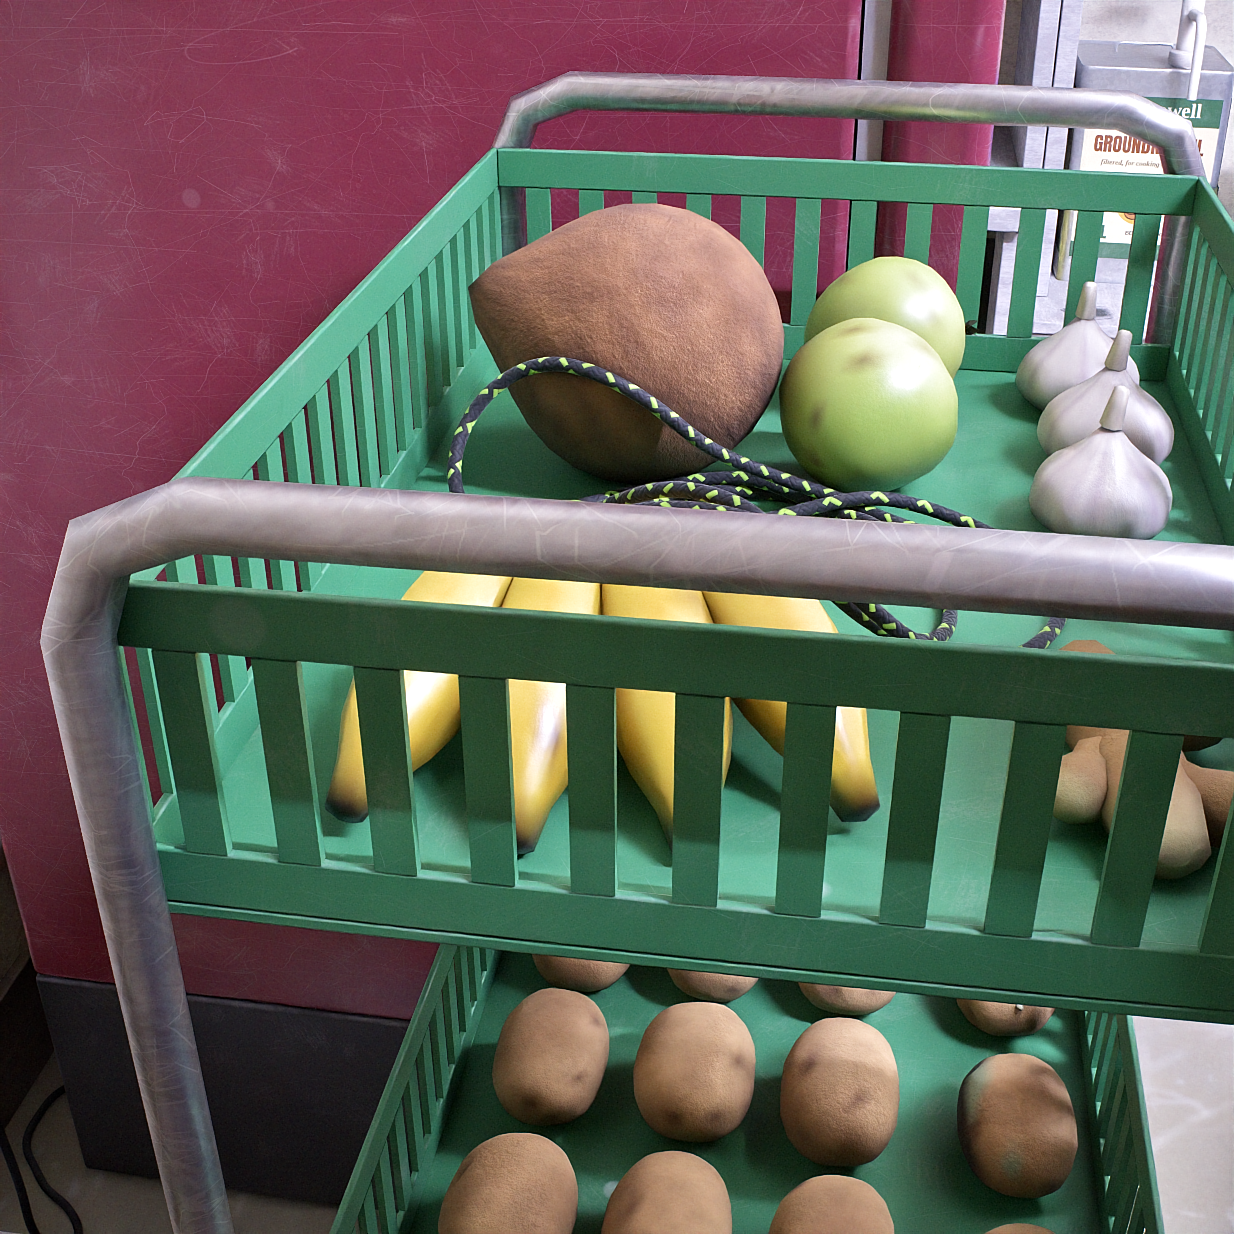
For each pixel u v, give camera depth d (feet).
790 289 2.407
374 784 1.136
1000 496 1.848
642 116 2.314
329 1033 3.374
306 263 2.514
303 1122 3.531
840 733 1.281
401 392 1.805
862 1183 2.061
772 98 2.073
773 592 0.950
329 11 2.311
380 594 1.653
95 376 2.677
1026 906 1.096
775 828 1.305
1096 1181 2.187
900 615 1.608
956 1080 2.366
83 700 1.075
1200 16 7.655
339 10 2.308
